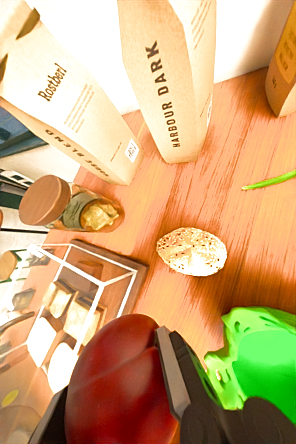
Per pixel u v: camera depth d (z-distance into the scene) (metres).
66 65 0.152
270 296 0.158
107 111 0.199
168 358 0.056
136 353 0.062
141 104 0.165
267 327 0.105
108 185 0.351
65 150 0.220
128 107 0.394
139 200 0.290
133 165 0.292
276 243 0.169
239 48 0.233
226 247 0.192
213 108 0.270
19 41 0.125
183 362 0.055
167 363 0.054
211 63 0.151
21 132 0.791
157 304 0.213
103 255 0.270
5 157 1.094
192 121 0.173
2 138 0.899
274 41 0.217
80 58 0.299
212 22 0.127
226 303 0.175
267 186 0.191
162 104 0.161
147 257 0.243
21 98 0.138
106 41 0.261
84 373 0.059
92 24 0.243
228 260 0.187
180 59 0.116
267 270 0.166
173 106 0.160
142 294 0.228
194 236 0.177
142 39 0.110
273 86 0.201
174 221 0.239
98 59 0.293
